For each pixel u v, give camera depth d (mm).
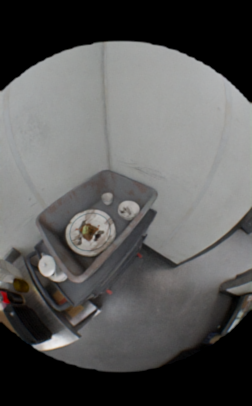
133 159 587
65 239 511
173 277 976
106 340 414
